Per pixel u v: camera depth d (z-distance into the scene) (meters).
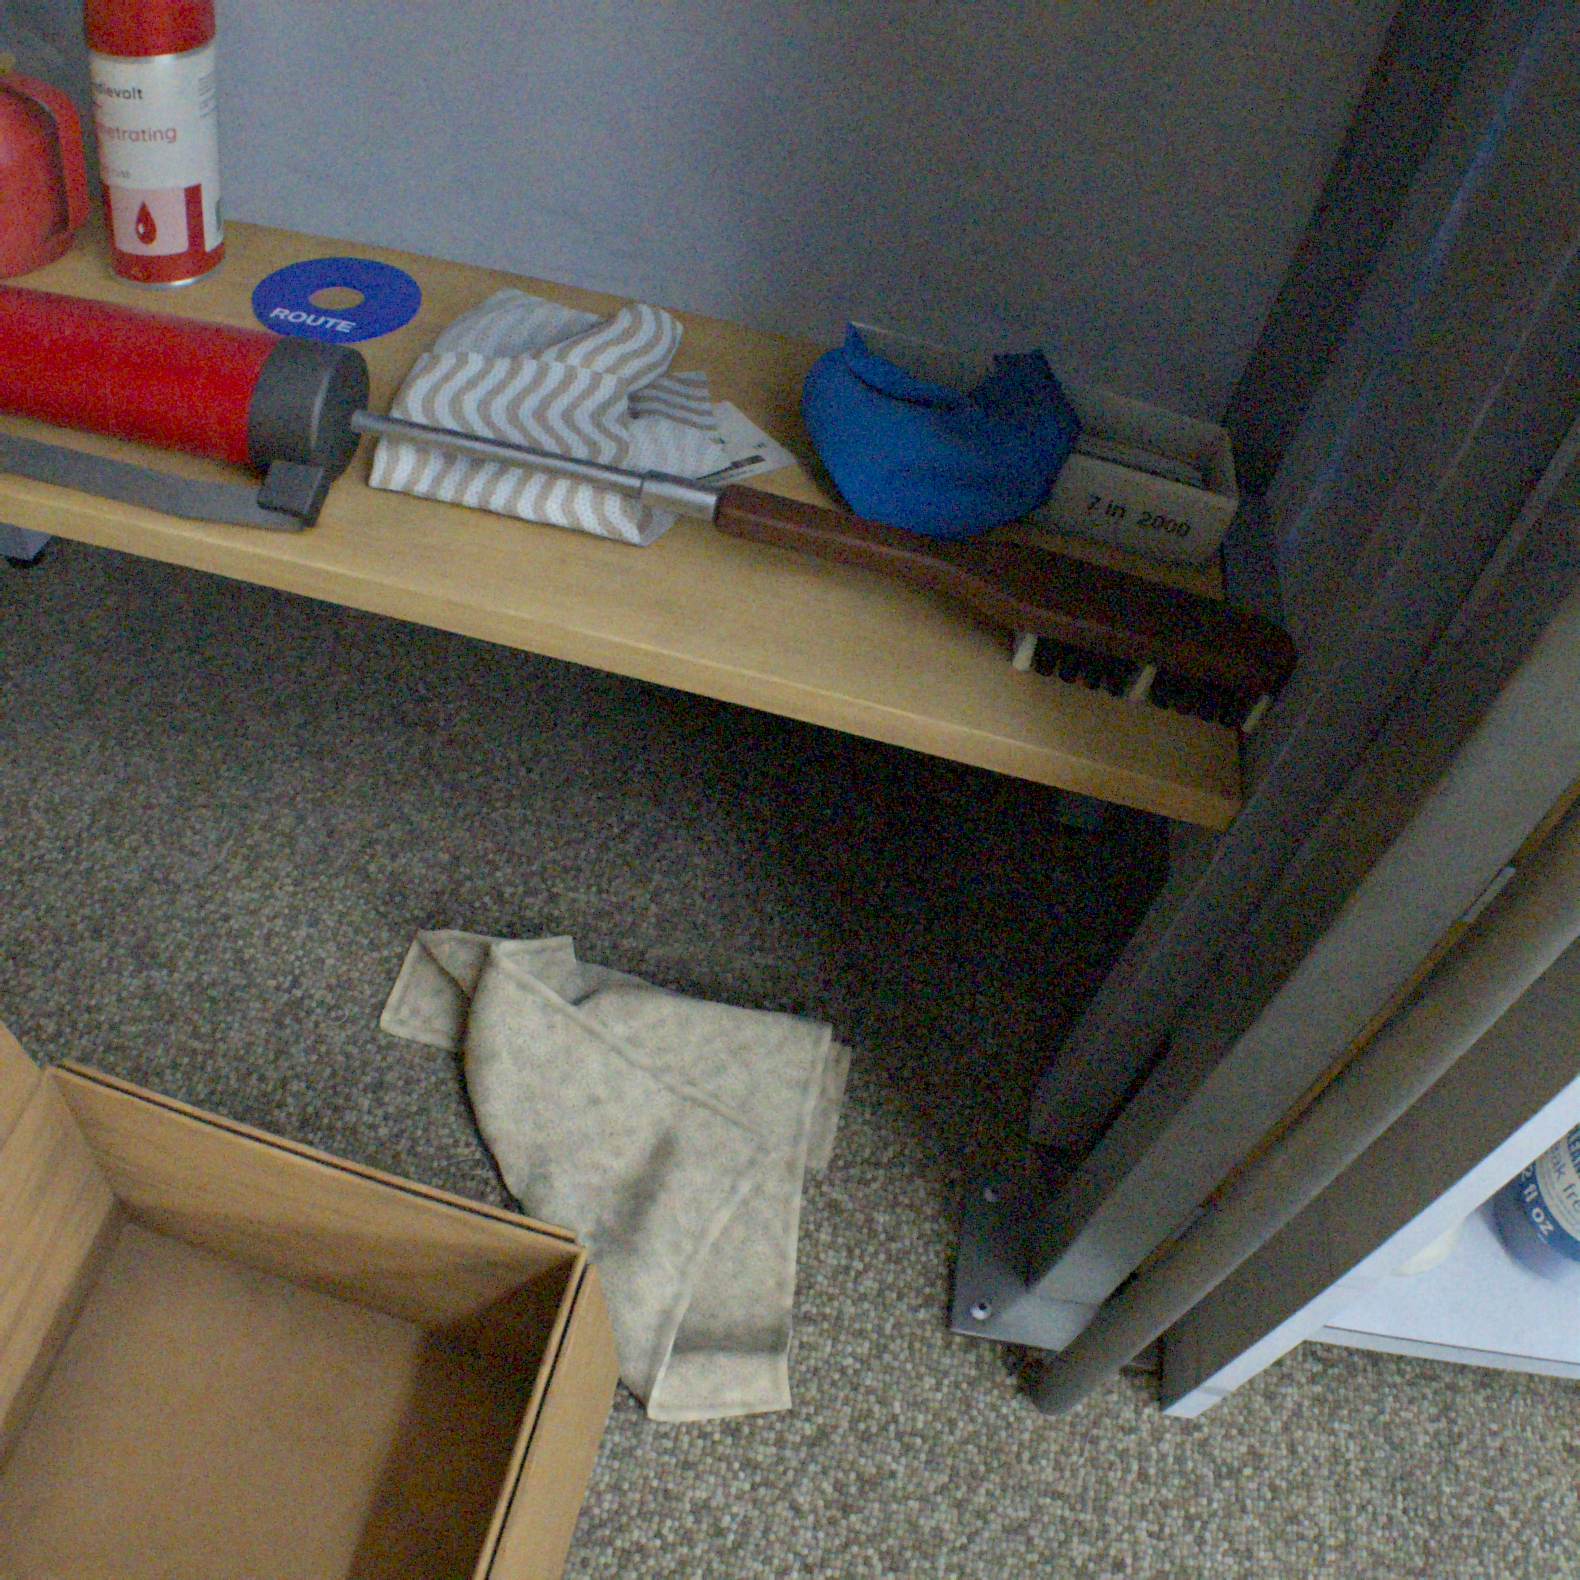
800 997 0.803
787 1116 0.737
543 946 0.756
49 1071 0.510
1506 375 0.385
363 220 0.767
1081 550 0.638
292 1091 0.697
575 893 0.821
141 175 0.600
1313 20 0.598
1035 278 0.734
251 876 0.781
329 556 0.537
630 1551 0.576
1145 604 0.559
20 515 0.536
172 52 0.561
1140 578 0.570
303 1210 0.546
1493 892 0.425
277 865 0.790
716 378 0.678
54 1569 0.506
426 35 0.677
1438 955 0.465
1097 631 0.544
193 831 0.793
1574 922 0.337
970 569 0.550
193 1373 0.581
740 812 0.889
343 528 0.550
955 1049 0.799
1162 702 0.569
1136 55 0.631
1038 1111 0.744
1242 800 0.545
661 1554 0.578
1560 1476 0.670
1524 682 0.361
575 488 0.562
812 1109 0.740
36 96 0.573
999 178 0.694
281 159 0.743
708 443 0.602
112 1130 0.536
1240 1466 0.653
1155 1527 0.625
